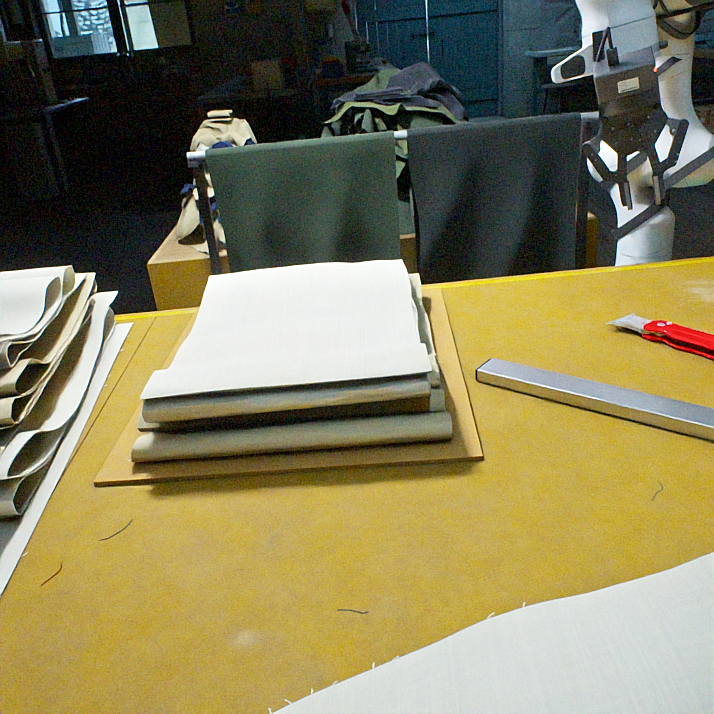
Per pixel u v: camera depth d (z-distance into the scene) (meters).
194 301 1.992
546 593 0.598
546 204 1.837
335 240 1.845
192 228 2.029
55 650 0.591
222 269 1.955
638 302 1.139
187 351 0.985
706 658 0.404
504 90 8.736
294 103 8.469
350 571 0.644
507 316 1.136
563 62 0.900
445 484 0.749
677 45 1.311
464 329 1.106
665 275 1.235
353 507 0.728
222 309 1.107
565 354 0.996
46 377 0.932
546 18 8.170
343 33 8.159
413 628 0.577
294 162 1.766
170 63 8.048
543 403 0.881
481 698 0.410
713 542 0.635
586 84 8.182
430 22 8.508
